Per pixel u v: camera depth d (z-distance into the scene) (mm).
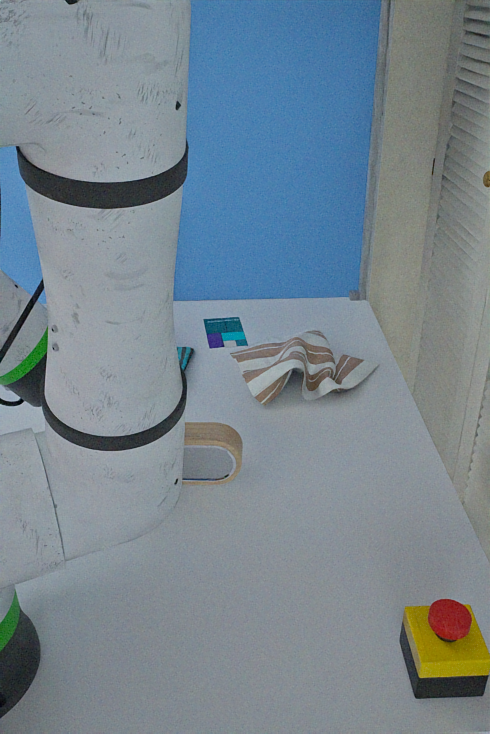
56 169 400
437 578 802
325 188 1374
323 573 810
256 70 1260
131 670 699
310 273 1463
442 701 667
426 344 1984
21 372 778
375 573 809
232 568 818
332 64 1261
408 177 1853
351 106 1298
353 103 1296
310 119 1307
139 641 729
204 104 1286
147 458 576
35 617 757
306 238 1424
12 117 358
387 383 1182
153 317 498
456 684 660
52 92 355
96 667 702
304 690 678
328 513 899
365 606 768
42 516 584
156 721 651
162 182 420
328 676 692
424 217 1912
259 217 1398
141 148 397
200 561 828
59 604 773
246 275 1459
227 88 1274
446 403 1827
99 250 436
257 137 1319
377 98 1274
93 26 347
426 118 1780
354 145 1334
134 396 531
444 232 1804
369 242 1417
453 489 939
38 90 351
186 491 939
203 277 1458
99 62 355
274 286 1474
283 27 1227
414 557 831
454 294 1736
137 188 410
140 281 465
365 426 1071
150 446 569
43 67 345
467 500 1715
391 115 1769
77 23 344
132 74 366
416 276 1999
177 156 425
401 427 1068
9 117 357
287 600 776
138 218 427
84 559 832
